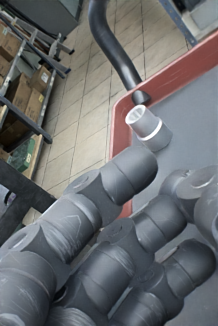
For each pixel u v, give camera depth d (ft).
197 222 0.445
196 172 0.513
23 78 10.654
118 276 0.474
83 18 13.497
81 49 11.344
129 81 1.314
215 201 0.414
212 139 0.987
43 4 13.097
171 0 6.446
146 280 0.537
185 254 0.541
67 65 11.501
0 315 0.320
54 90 11.001
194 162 0.989
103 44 1.305
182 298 0.537
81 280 0.466
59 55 13.018
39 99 9.501
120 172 0.487
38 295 0.363
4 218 2.805
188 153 1.028
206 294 0.740
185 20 6.171
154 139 1.100
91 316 0.445
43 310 0.362
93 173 0.506
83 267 0.485
